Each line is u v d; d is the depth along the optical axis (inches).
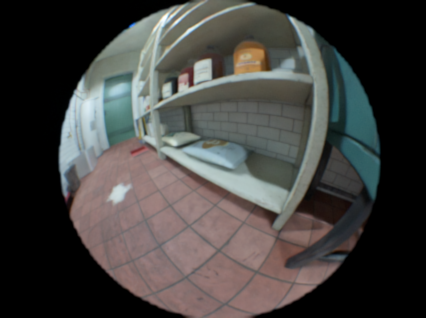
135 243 8.56
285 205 10.69
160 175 26.54
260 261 8.04
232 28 7.36
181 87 19.90
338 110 4.86
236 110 26.43
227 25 6.49
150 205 16.71
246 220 14.68
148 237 10.44
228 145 23.08
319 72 3.21
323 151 11.70
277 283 4.07
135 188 20.55
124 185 20.92
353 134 2.66
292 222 12.51
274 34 6.52
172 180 24.66
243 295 3.60
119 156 41.59
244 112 25.25
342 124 4.42
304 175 7.69
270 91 11.52
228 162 18.43
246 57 9.20
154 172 27.84
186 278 5.95
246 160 23.36
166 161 34.40
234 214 15.99
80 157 16.42
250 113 24.24
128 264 4.49
